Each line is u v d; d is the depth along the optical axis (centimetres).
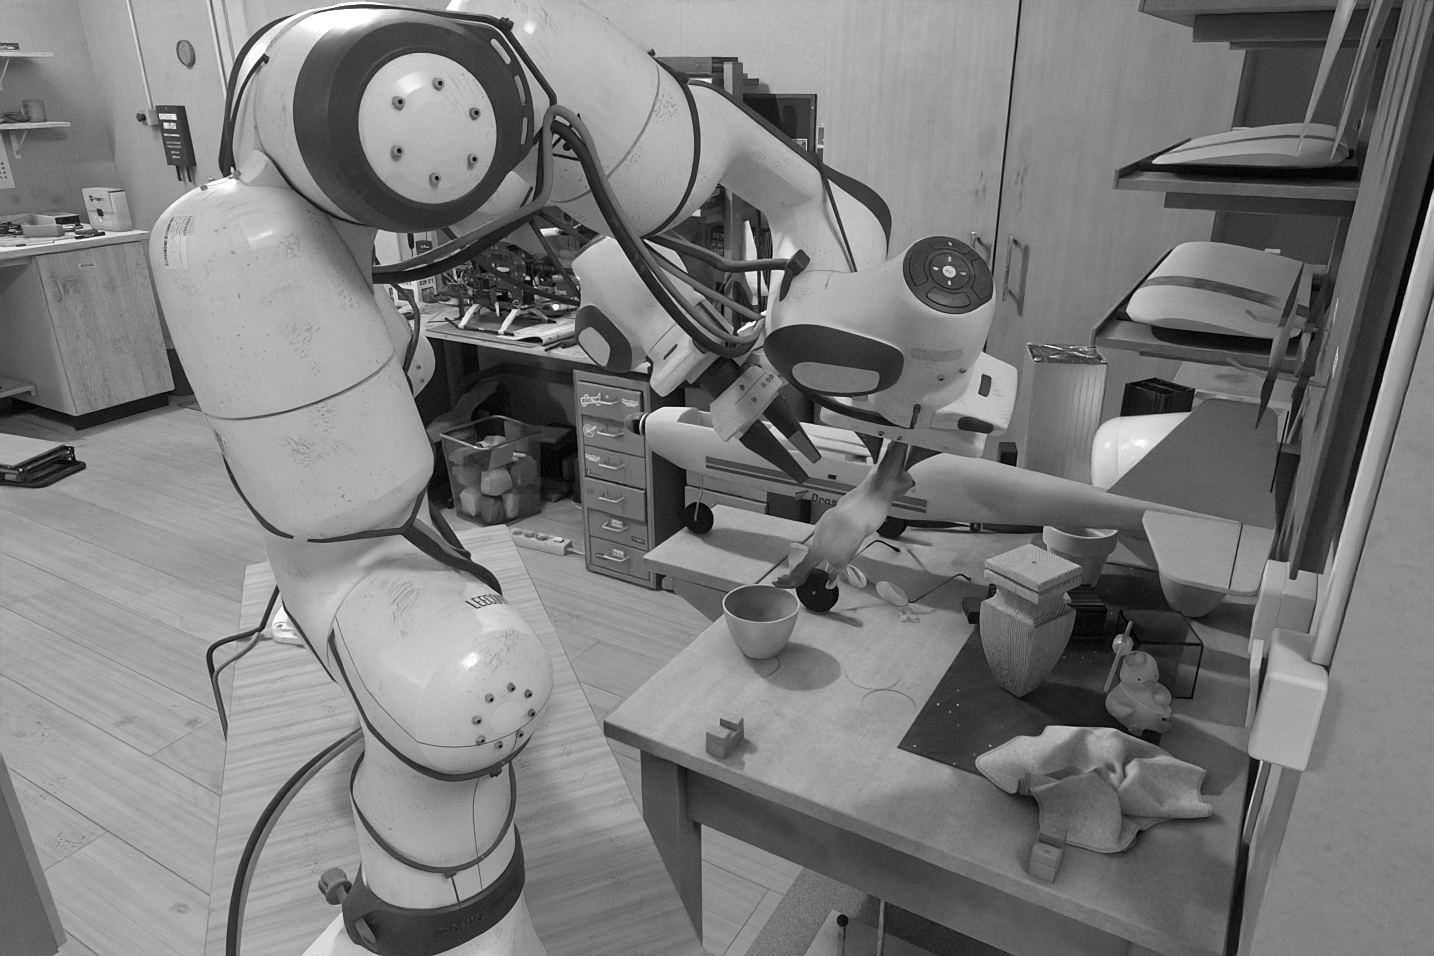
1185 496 121.1
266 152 51.3
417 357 124.1
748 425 100.9
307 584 61.9
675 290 61.1
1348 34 101.1
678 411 156.2
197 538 344.5
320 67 44.4
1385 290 64.9
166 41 447.0
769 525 165.7
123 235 441.7
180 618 293.5
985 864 94.2
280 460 52.9
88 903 192.2
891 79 250.7
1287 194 100.8
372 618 59.6
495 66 48.2
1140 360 242.9
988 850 95.9
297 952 81.8
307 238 50.3
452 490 355.7
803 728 113.9
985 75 238.6
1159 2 100.9
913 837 97.6
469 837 67.4
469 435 359.5
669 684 122.3
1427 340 56.4
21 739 240.1
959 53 240.0
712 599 151.3
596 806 98.0
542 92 54.5
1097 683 121.9
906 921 163.9
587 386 290.8
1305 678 64.6
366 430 54.2
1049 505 128.1
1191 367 210.2
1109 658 127.1
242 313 49.1
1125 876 92.7
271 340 49.9
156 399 479.1
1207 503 120.0
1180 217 227.8
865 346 74.8
